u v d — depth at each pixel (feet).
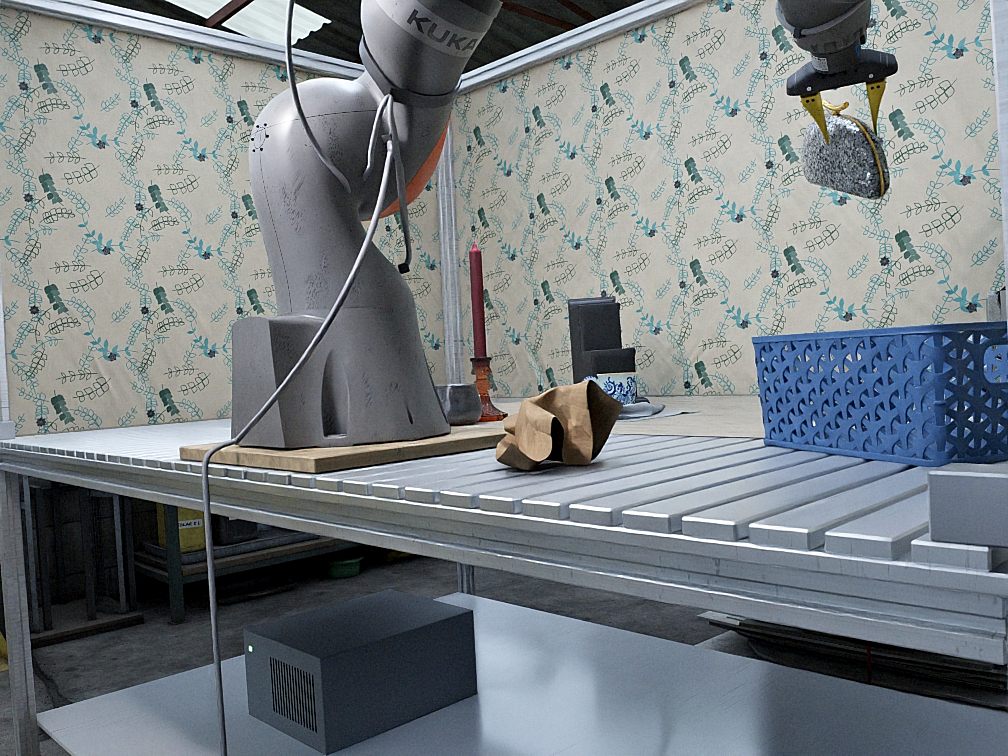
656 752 4.834
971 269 5.189
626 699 5.622
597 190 7.238
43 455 4.748
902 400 2.304
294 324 3.180
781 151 6.038
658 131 6.769
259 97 7.160
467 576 8.488
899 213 5.480
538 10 19.967
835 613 1.554
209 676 6.437
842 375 2.531
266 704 5.482
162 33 6.449
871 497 1.843
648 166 6.855
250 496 3.105
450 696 5.679
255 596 11.396
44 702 8.035
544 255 7.706
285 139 3.170
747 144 6.224
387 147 3.268
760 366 2.938
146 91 6.484
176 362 6.618
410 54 3.008
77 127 6.124
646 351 6.965
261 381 3.170
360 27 21.634
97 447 4.464
